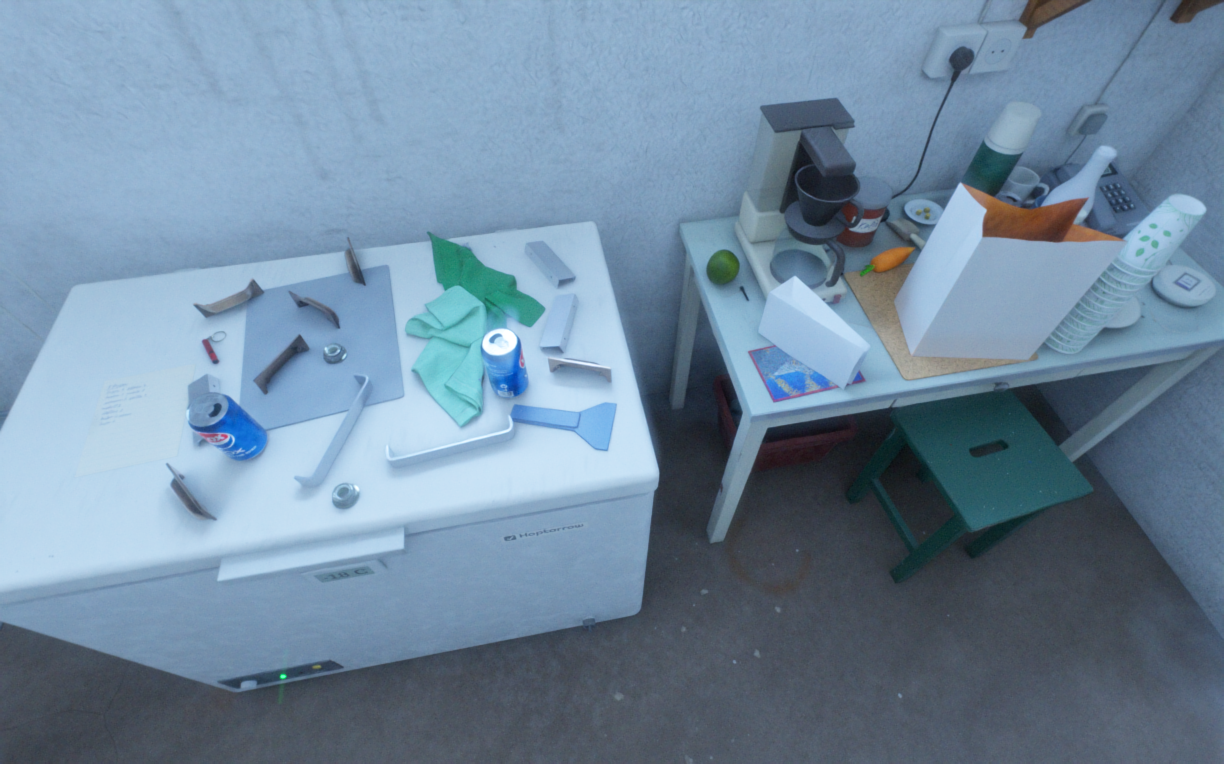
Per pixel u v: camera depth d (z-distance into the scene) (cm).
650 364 190.1
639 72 113.7
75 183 111.0
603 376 102.4
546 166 126.2
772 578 166.3
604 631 158.3
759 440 125.4
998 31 116.1
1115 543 171.7
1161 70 135.3
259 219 123.9
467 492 89.7
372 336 107.6
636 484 91.8
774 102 123.9
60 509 88.5
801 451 176.6
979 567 167.8
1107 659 153.5
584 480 90.7
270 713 147.4
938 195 149.5
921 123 134.9
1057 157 150.8
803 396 113.5
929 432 141.0
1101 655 154.1
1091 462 187.2
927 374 116.0
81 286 116.1
